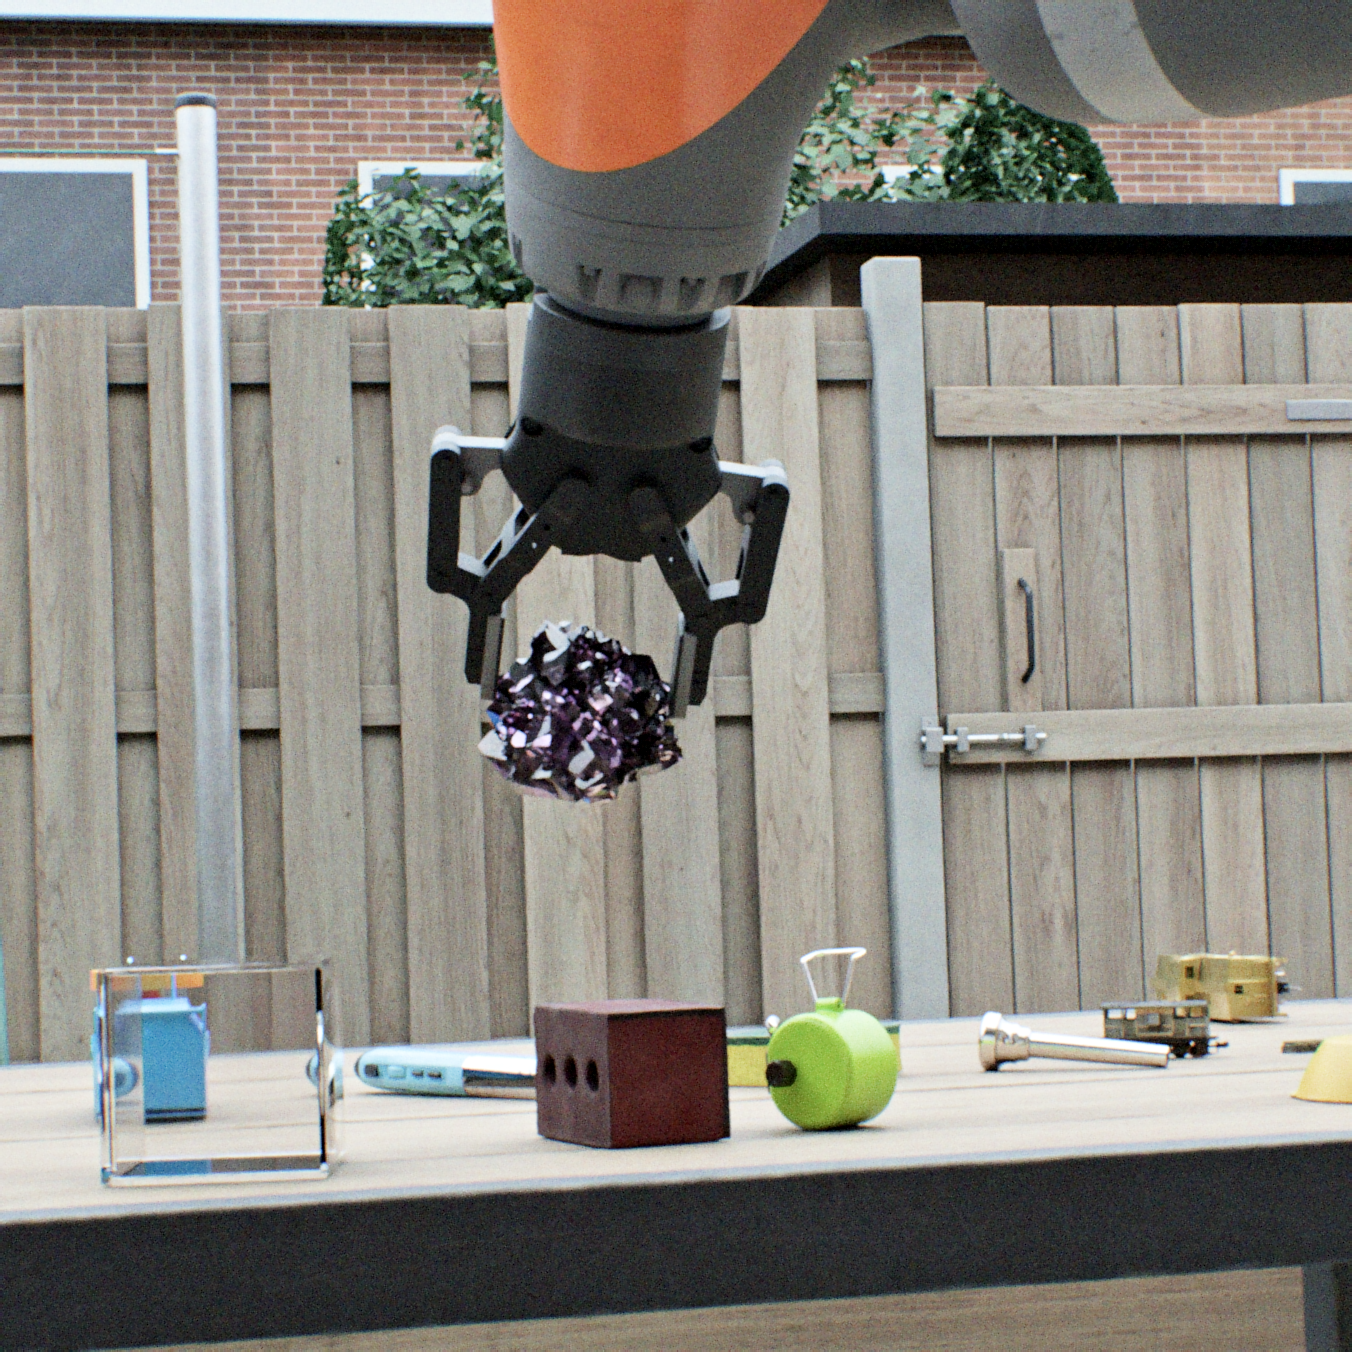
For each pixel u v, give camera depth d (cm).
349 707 590.5
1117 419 622.2
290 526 590.3
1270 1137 121.0
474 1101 150.2
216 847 406.5
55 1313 109.1
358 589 595.6
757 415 609.7
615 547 127.5
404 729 592.3
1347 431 631.9
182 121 411.9
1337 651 631.0
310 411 592.3
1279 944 624.9
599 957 597.2
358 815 589.6
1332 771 629.3
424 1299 112.0
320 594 590.7
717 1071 126.9
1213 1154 119.0
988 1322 307.1
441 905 591.8
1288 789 627.2
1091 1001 616.4
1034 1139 123.3
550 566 599.7
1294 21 101.9
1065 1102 139.3
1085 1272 117.6
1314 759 628.7
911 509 612.9
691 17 113.5
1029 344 621.8
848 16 117.9
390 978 592.4
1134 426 622.9
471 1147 128.5
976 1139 124.1
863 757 613.4
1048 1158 117.6
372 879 592.8
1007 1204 117.1
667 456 126.0
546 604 599.2
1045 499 620.6
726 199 118.4
